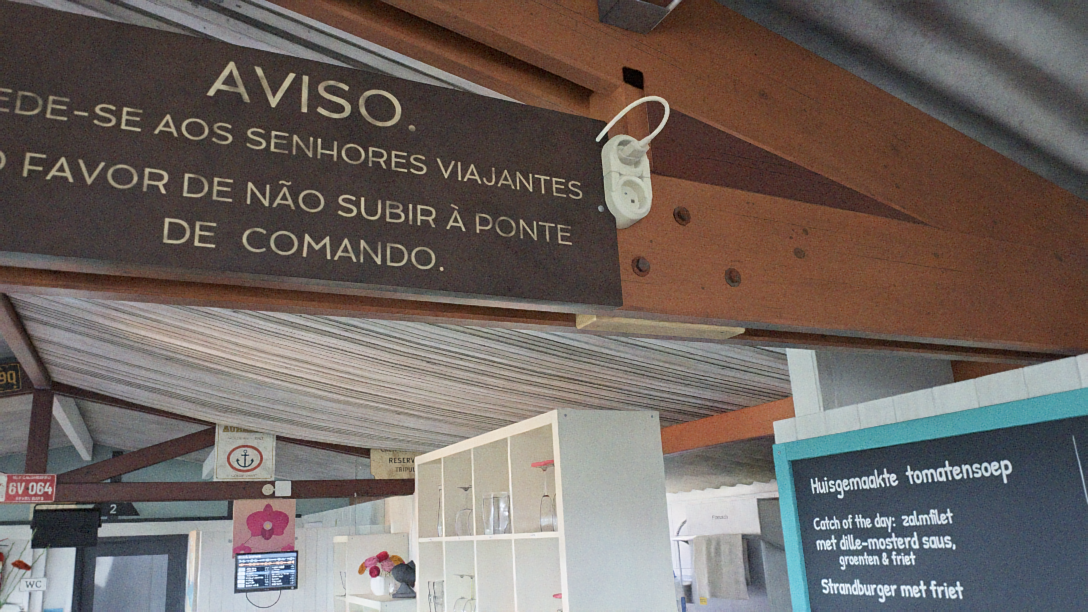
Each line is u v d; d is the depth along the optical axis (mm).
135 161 724
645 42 1107
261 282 786
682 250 1028
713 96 1141
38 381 3990
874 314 1169
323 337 2607
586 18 1068
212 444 4511
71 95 713
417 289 823
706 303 1022
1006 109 1407
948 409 1527
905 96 1440
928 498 1532
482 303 902
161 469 7850
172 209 727
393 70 1247
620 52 1079
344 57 1239
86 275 778
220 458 4455
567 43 1039
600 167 977
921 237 1275
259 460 4548
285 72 818
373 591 4546
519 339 2396
